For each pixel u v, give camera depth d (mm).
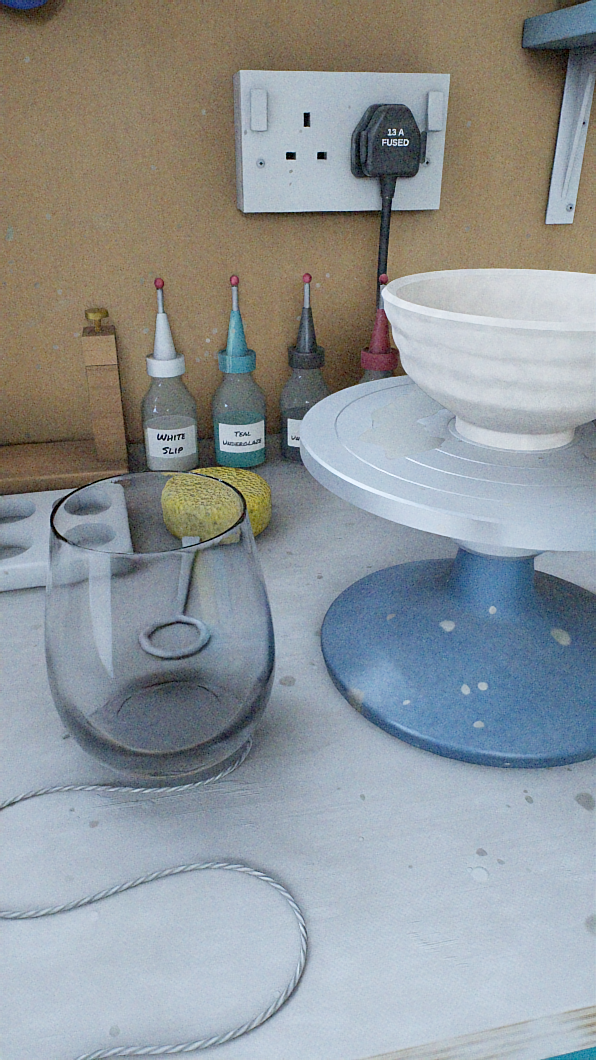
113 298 579
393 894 253
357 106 521
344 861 265
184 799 290
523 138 587
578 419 279
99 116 523
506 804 288
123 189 546
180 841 272
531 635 334
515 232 619
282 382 636
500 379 262
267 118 513
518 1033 219
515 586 336
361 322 627
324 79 509
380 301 542
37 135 521
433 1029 215
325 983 227
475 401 275
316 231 587
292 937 240
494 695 314
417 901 251
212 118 538
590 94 577
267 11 516
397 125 509
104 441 547
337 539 477
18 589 424
